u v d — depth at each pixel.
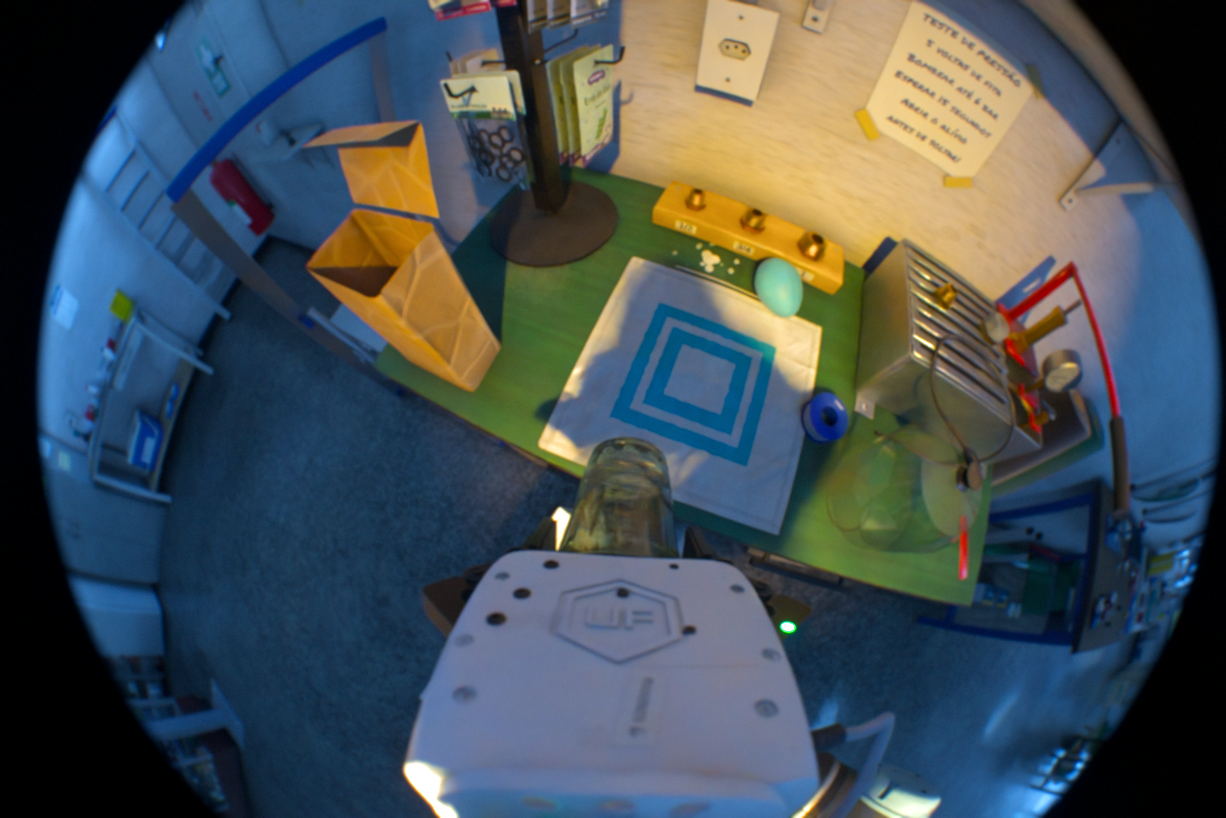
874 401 0.370
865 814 0.062
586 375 0.376
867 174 0.337
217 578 0.854
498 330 0.396
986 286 0.349
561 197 0.424
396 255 0.284
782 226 0.435
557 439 0.351
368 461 1.193
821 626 1.018
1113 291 0.149
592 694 0.057
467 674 0.059
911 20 0.130
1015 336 0.279
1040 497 0.654
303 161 0.714
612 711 0.053
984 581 0.851
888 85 0.218
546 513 1.165
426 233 0.228
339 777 0.556
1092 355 0.247
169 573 0.720
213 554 0.901
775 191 0.437
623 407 0.364
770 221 0.437
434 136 0.546
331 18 0.230
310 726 0.664
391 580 1.033
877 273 0.397
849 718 0.844
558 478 1.210
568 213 0.448
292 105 0.458
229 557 0.924
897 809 0.052
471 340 0.327
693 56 0.297
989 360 0.272
